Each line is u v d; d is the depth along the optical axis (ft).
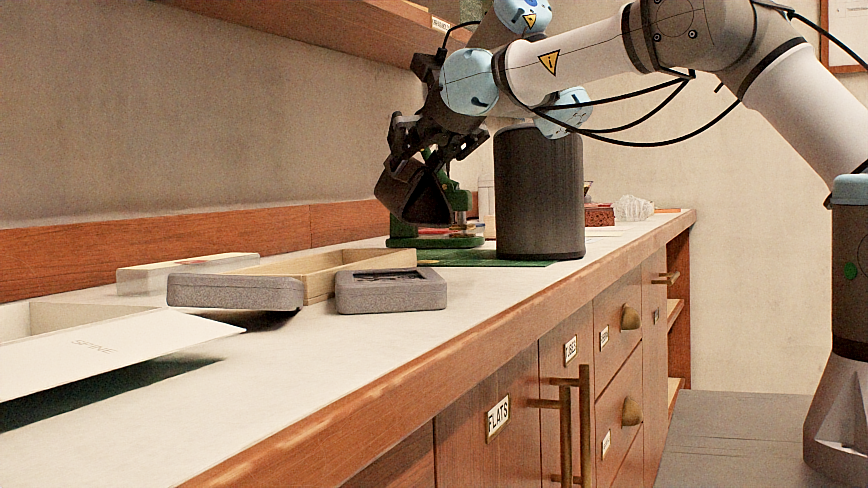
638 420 4.624
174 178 3.962
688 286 8.657
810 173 8.259
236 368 1.803
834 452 1.868
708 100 8.549
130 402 1.541
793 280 8.391
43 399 1.582
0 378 1.411
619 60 2.373
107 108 3.557
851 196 1.866
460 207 4.691
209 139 4.214
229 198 4.369
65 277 3.252
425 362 1.810
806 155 2.352
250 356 1.926
